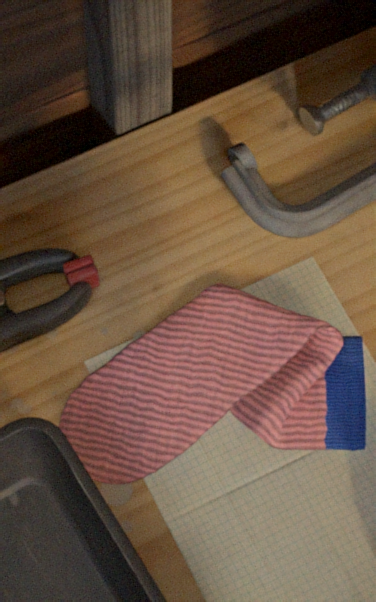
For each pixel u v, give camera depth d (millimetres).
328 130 1066
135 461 963
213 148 1060
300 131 1065
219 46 1121
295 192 1046
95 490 894
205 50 1117
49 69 1042
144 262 1025
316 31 1170
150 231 1035
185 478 963
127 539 882
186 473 964
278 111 1072
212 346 986
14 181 1151
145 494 960
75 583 934
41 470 952
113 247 1030
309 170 1053
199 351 986
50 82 1057
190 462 967
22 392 988
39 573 937
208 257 1026
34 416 981
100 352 999
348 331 1003
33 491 958
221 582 936
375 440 972
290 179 1050
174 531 949
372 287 1017
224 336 988
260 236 1033
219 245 1030
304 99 1076
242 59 1154
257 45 1146
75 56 1043
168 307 1012
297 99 1076
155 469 962
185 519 952
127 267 1024
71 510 945
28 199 1045
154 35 980
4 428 910
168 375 986
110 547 897
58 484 945
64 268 997
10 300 1015
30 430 912
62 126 1115
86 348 1000
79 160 1057
